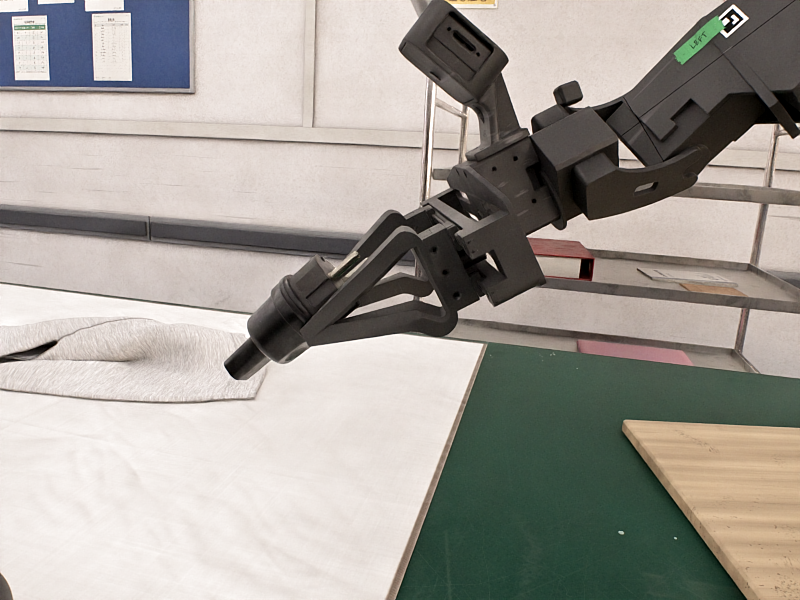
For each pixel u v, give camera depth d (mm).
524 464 390
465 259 288
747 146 2237
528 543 309
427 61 294
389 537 307
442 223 316
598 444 423
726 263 1754
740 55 281
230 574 273
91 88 2827
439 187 2549
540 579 282
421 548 301
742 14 283
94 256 3035
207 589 262
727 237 2319
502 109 313
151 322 527
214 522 310
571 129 300
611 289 1320
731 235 2314
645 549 308
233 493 338
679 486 351
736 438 419
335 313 301
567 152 294
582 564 294
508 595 270
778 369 2370
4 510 307
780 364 2365
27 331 497
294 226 2741
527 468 385
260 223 2778
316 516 321
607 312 2487
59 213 3015
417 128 2520
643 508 345
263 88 2644
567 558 298
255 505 328
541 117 316
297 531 307
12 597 228
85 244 3034
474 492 355
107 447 379
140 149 2849
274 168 2707
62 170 2979
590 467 390
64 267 3094
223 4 2609
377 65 2506
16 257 3158
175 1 2646
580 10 2281
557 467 389
